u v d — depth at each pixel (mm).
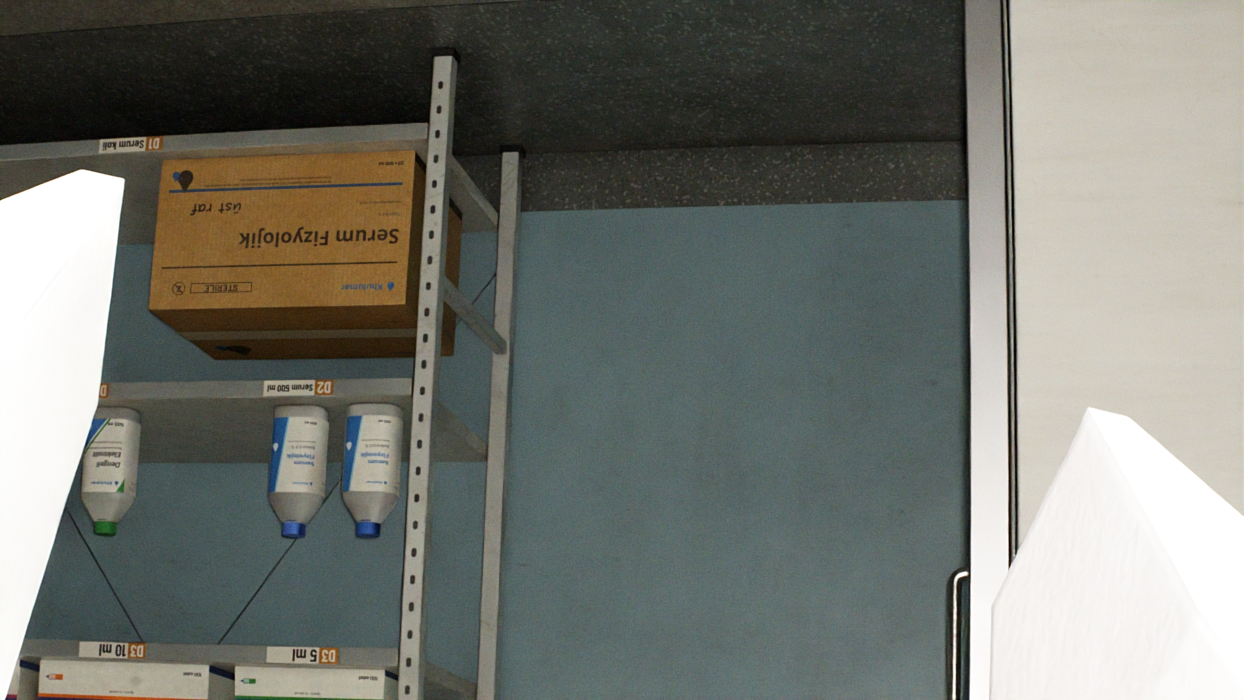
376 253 3289
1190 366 2084
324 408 3273
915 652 3418
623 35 3236
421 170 3354
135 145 3359
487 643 3501
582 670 3508
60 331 67
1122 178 2141
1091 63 2176
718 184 3660
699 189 3664
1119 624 68
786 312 3590
